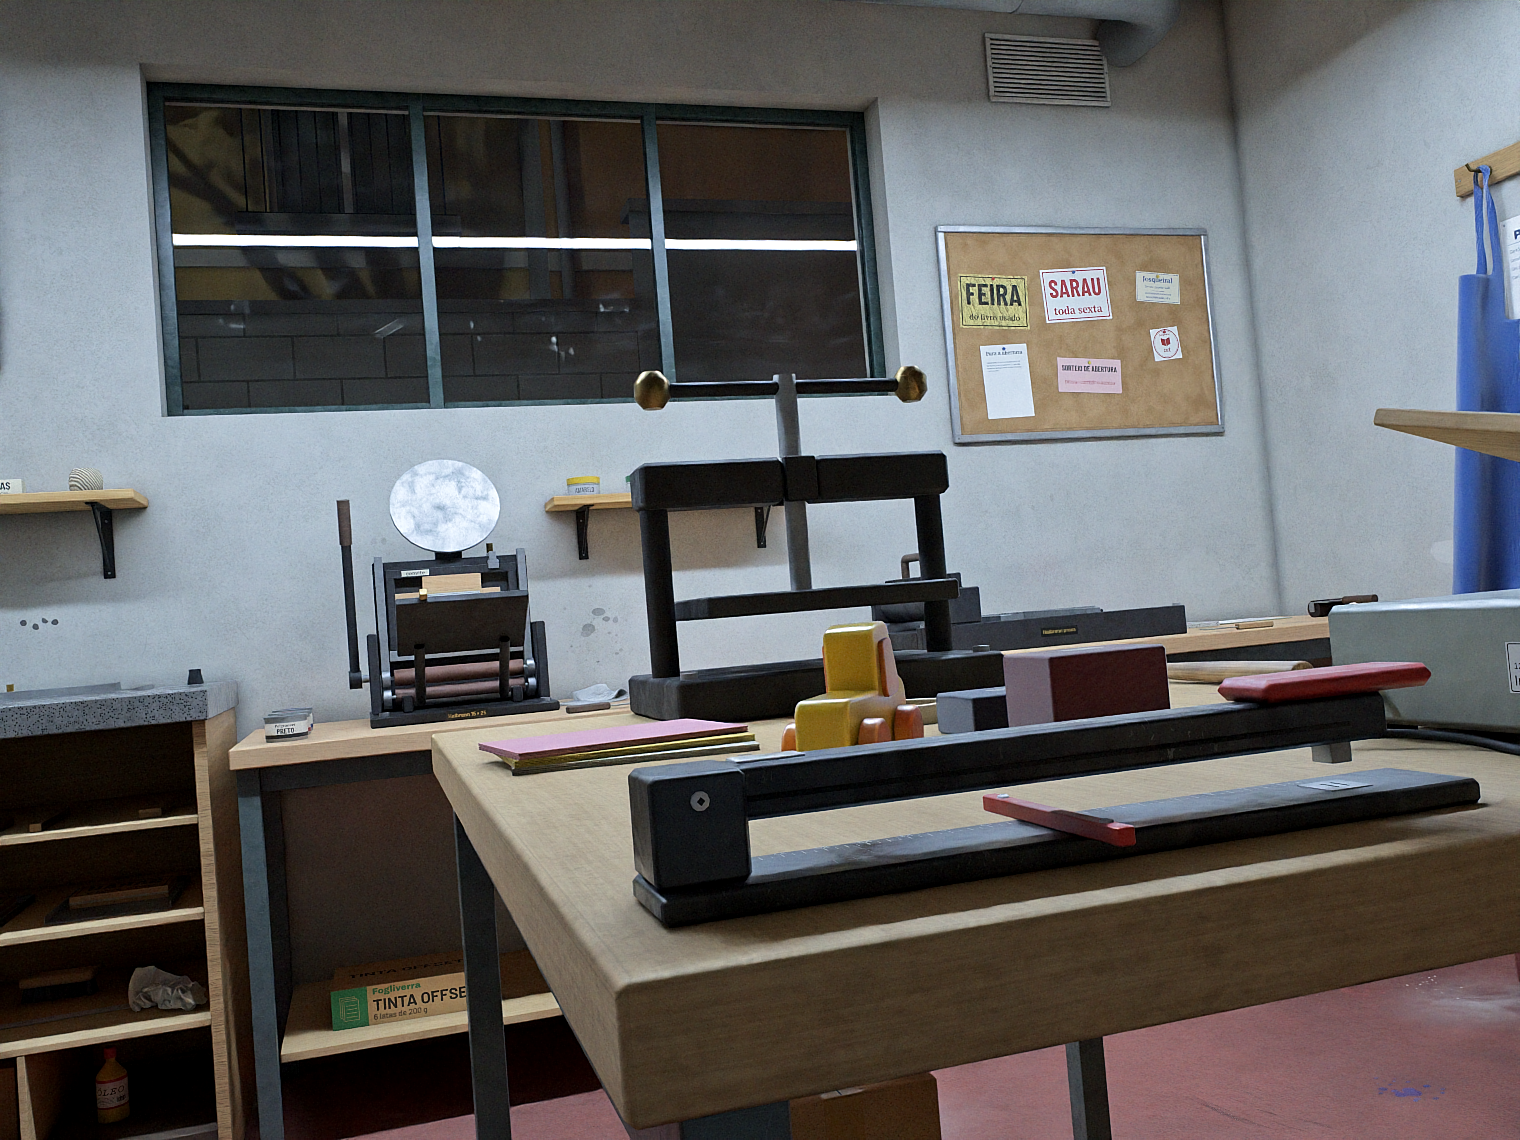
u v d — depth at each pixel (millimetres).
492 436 3245
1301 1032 2716
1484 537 3028
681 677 1420
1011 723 990
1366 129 3470
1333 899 508
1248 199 3935
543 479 3276
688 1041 429
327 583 3107
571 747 1082
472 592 2939
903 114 3641
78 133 3004
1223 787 714
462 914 1556
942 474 1620
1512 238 3057
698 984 431
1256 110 3875
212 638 3023
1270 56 3803
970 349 3643
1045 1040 467
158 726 2937
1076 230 3765
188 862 2938
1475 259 3165
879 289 3698
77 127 3004
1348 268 3564
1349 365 3585
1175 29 3932
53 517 2940
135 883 2640
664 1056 426
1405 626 829
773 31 3539
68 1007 2579
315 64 3172
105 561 2942
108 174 3018
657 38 3438
